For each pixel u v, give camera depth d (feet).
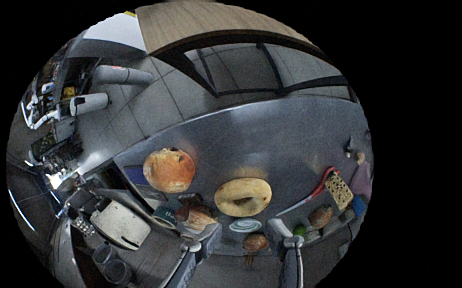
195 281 0.806
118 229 1.089
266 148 0.443
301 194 0.475
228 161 0.562
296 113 0.277
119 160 0.929
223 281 0.692
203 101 2.694
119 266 1.102
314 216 0.427
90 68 1.814
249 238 0.845
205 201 0.829
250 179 0.533
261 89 1.623
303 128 0.295
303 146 0.340
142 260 1.362
